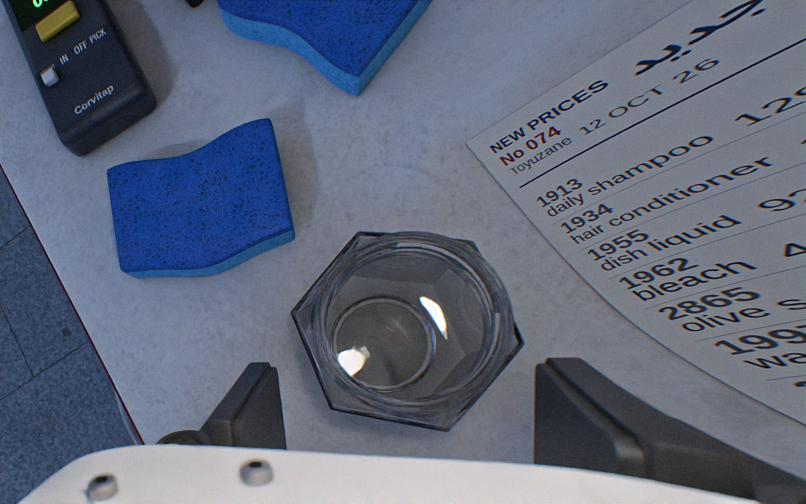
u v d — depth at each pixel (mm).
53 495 62
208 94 295
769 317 207
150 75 311
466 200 241
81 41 298
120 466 66
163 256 264
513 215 233
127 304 298
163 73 308
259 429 113
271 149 250
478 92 245
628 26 232
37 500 62
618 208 221
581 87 231
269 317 268
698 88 222
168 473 61
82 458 70
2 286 1436
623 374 214
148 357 289
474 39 249
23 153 337
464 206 241
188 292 285
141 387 288
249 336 270
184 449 67
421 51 256
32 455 1337
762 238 211
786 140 214
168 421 280
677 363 211
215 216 256
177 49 306
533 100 236
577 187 226
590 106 229
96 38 295
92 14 299
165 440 102
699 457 71
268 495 53
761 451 205
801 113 215
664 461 73
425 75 254
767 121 216
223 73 294
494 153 239
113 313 300
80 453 1290
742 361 207
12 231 1447
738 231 212
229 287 277
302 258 265
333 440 250
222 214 255
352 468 55
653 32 228
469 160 243
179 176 266
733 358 208
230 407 106
